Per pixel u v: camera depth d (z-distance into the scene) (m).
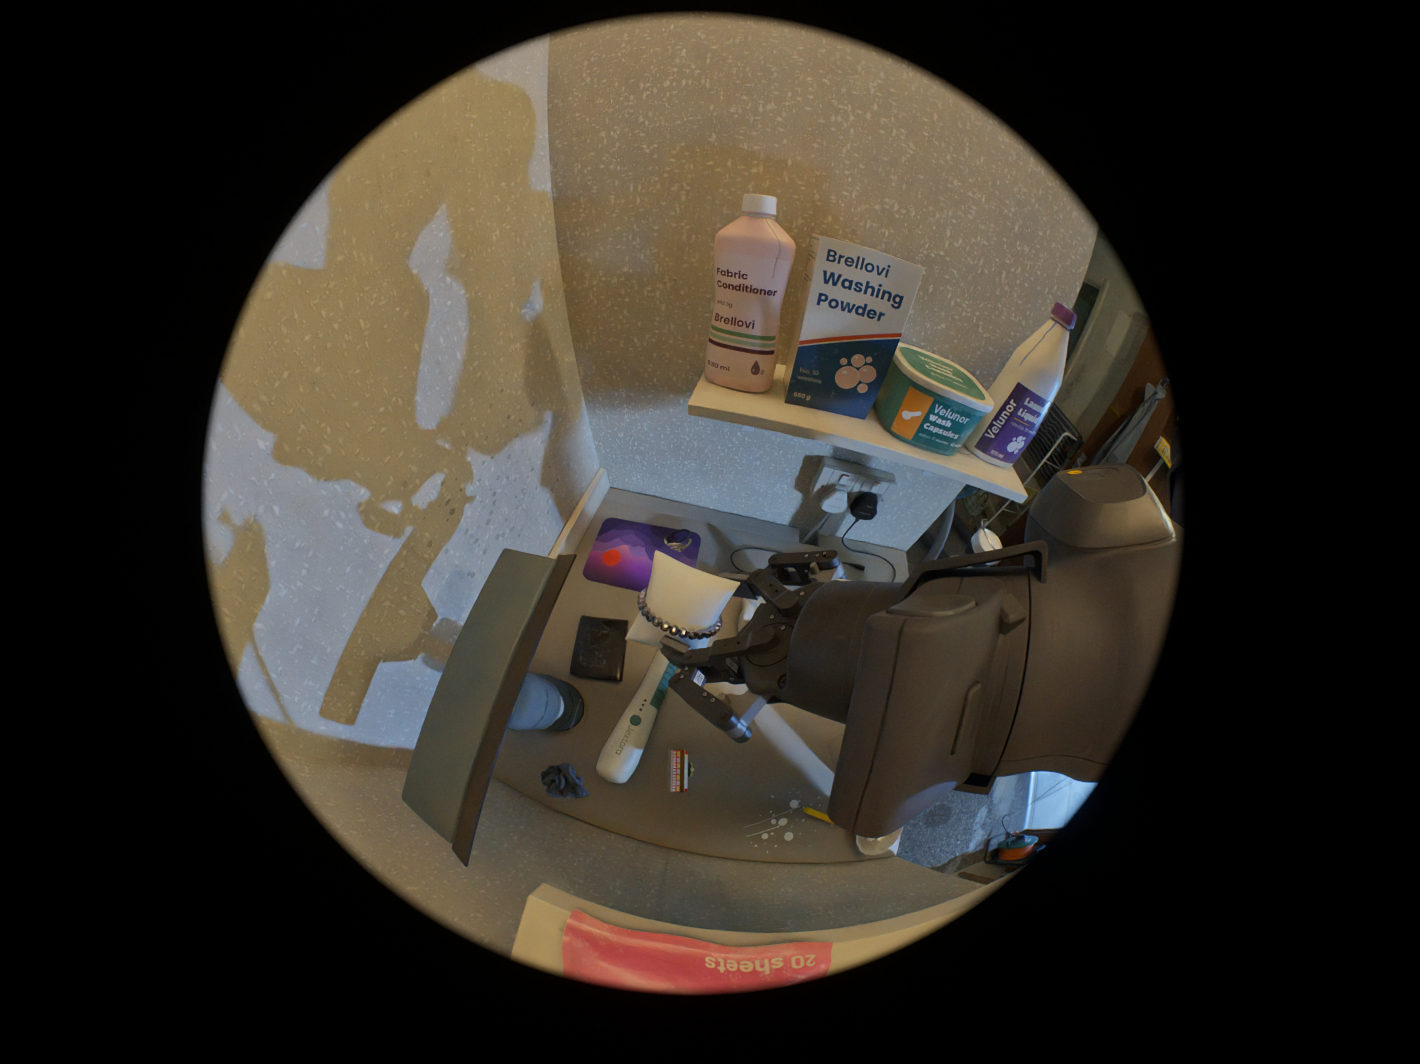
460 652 0.203
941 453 0.307
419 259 0.163
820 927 0.100
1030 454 1.399
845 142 0.168
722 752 0.397
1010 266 0.190
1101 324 0.611
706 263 0.331
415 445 0.236
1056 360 0.180
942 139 0.115
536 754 0.369
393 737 0.196
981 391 0.264
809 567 0.212
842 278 0.226
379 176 0.073
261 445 0.077
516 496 0.426
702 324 0.400
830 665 0.114
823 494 0.533
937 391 0.251
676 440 0.580
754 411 0.333
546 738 0.390
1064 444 1.072
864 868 0.221
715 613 0.235
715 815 0.328
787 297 0.341
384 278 0.139
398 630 0.231
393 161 0.073
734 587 0.239
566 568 0.248
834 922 0.104
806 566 0.213
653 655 0.498
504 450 0.379
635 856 0.246
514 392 0.368
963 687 0.053
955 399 0.248
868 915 0.102
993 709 0.054
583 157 0.230
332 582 0.153
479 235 0.212
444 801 0.118
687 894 0.172
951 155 0.126
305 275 0.067
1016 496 0.284
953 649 0.053
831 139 0.171
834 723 0.419
